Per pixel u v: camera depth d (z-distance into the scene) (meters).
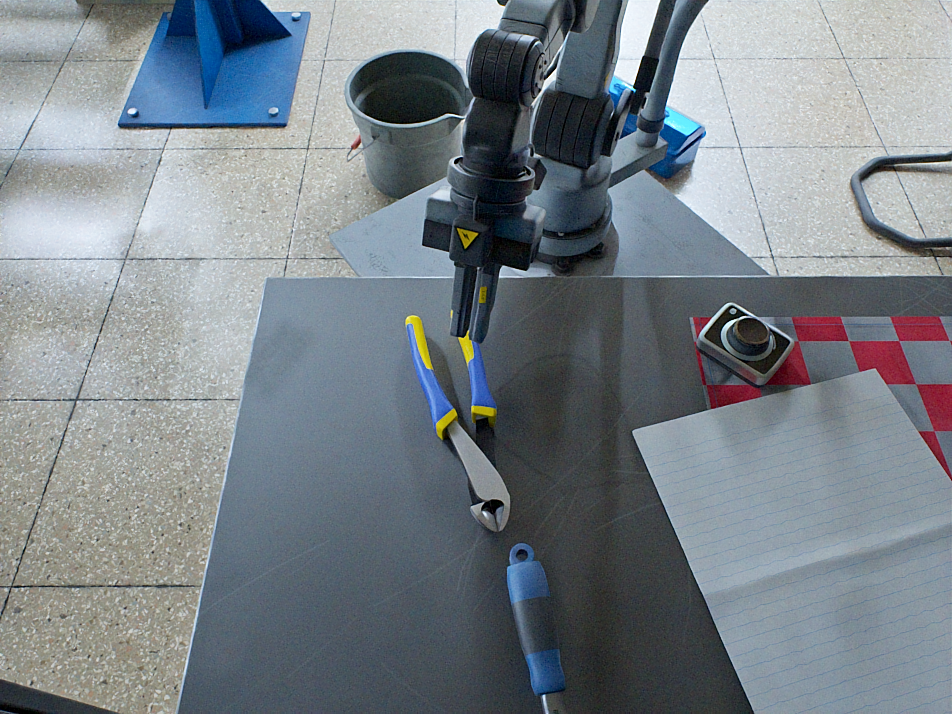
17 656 1.261
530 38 0.423
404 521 0.521
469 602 0.489
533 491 0.533
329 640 0.476
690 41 2.237
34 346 1.618
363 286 0.639
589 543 0.512
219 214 1.838
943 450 0.549
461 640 0.476
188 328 1.644
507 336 0.609
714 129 2.013
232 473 0.541
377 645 0.474
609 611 0.486
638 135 0.833
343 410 0.571
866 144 1.978
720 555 0.505
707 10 2.328
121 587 1.325
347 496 0.531
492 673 0.465
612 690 0.459
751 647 0.471
